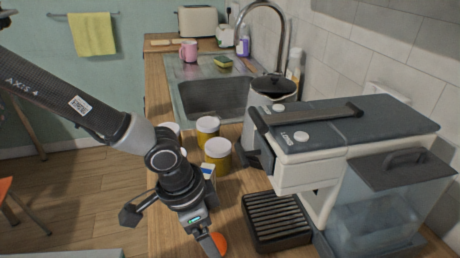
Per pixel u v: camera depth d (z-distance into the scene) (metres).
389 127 0.415
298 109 0.453
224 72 1.300
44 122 1.968
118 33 1.798
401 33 0.576
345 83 0.774
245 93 1.306
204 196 0.378
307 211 0.537
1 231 1.505
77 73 1.855
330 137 0.386
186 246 0.518
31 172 1.906
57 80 0.244
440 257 0.519
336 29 0.778
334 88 0.826
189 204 0.361
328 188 0.448
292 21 1.016
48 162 2.001
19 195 1.727
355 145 0.396
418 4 0.530
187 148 0.777
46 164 1.982
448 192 0.526
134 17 1.775
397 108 0.470
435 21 0.503
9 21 0.546
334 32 0.789
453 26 0.474
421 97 0.552
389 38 0.607
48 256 0.542
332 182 0.425
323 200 0.468
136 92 2.060
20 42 1.656
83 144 2.147
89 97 0.264
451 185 0.518
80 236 1.498
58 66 1.795
